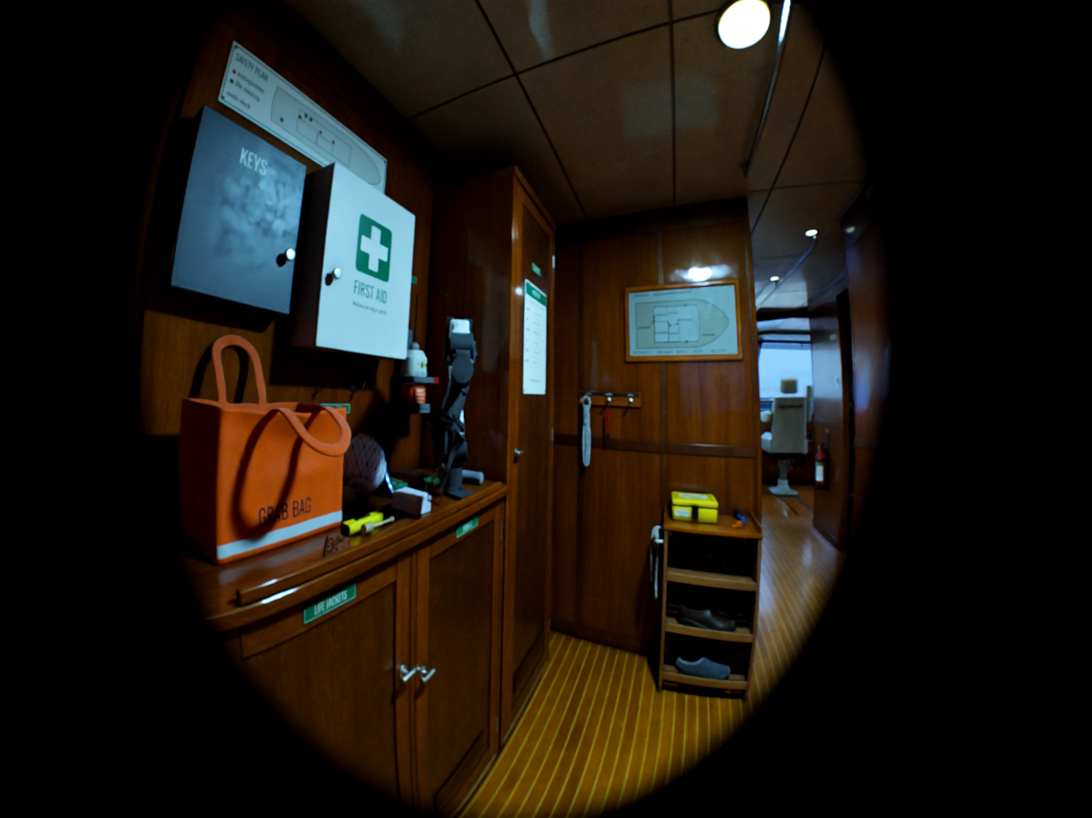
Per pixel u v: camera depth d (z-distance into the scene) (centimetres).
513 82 125.3
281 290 86.6
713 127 138.3
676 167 167.1
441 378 146.5
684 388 189.6
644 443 195.1
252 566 54.2
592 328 217.3
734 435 175.2
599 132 148.2
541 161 169.7
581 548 203.5
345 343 98.1
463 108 138.4
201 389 73.2
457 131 151.5
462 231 150.9
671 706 142.0
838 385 289.9
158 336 64.2
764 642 173.8
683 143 150.0
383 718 67.7
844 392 280.0
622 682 160.9
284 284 87.4
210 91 73.8
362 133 122.1
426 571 84.1
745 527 152.1
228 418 55.5
